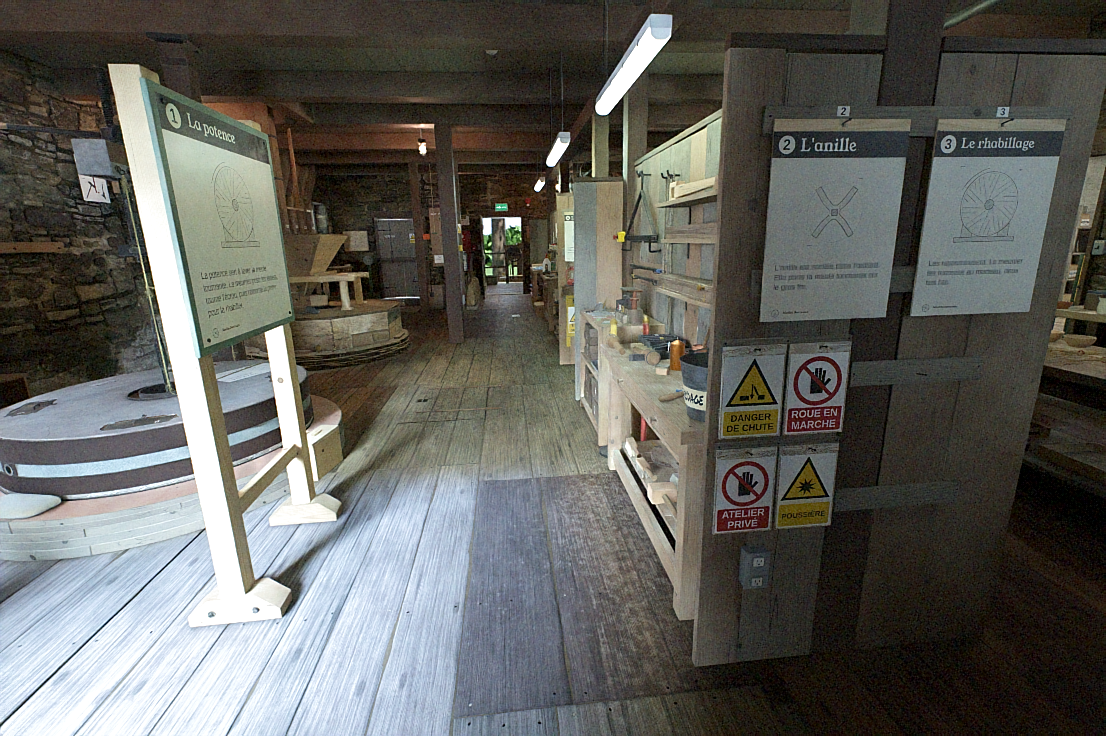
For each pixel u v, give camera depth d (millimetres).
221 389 3143
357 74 5073
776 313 1371
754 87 1249
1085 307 3927
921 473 1575
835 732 1444
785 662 1684
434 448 3491
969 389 1521
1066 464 2559
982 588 1714
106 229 5377
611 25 3786
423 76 5138
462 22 3680
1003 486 1620
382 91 5132
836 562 1622
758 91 1252
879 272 1374
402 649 1772
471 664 1701
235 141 1955
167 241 1581
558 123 6533
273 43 3727
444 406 4375
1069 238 1436
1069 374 2386
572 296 5511
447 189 6599
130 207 2730
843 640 1703
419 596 2035
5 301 4256
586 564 2211
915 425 1531
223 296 1816
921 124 1301
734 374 1406
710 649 1654
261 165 2166
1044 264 1448
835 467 1513
